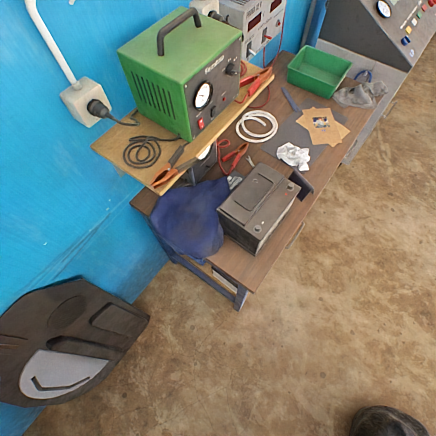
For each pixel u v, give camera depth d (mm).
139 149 759
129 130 801
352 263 1830
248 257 981
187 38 657
